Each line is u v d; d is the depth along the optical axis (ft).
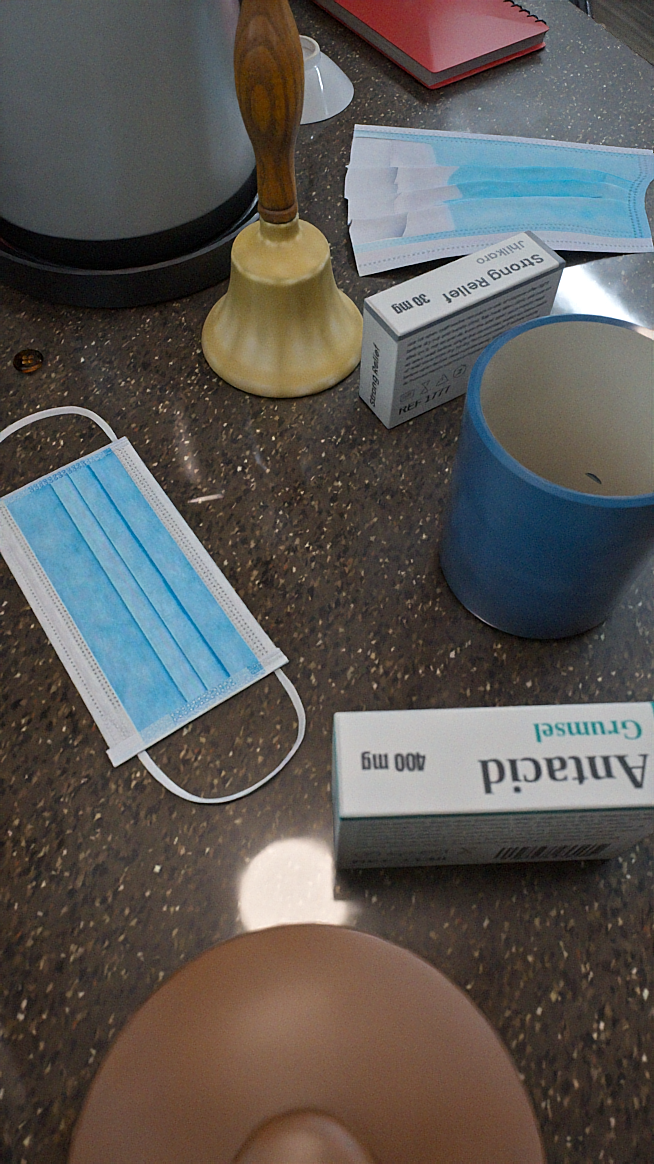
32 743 0.981
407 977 0.576
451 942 0.868
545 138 1.623
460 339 1.152
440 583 1.095
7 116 1.159
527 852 0.863
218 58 1.193
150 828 0.929
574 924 0.877
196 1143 0.520
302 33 1.833
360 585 1.094
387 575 1.102
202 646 1.042
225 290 1.395
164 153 1.219
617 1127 0.784
